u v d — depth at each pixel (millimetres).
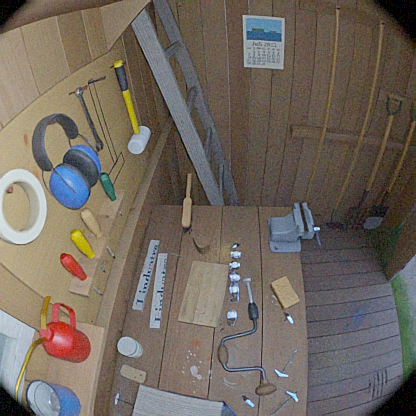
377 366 1078
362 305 1450
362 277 1610
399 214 1445
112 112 652
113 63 606
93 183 474
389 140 1211
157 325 728
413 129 1054
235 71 1131
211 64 1115
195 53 1074
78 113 482
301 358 616
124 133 751
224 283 821
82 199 417
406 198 1345
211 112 1339
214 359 653
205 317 741
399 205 1444
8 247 293
